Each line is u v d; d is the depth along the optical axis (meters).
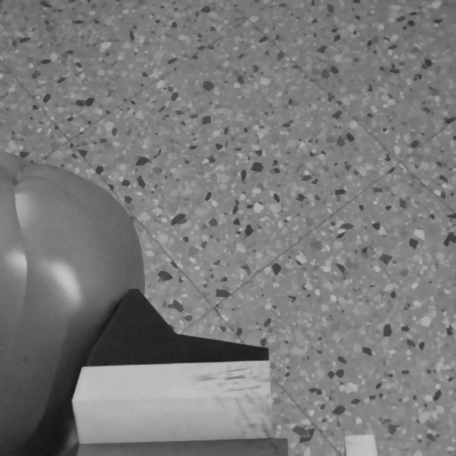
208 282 1.377
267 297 1.361
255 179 1.455
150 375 0.169
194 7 1.624
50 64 1.582
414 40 1.565
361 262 1.380
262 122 1.504
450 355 1.306
